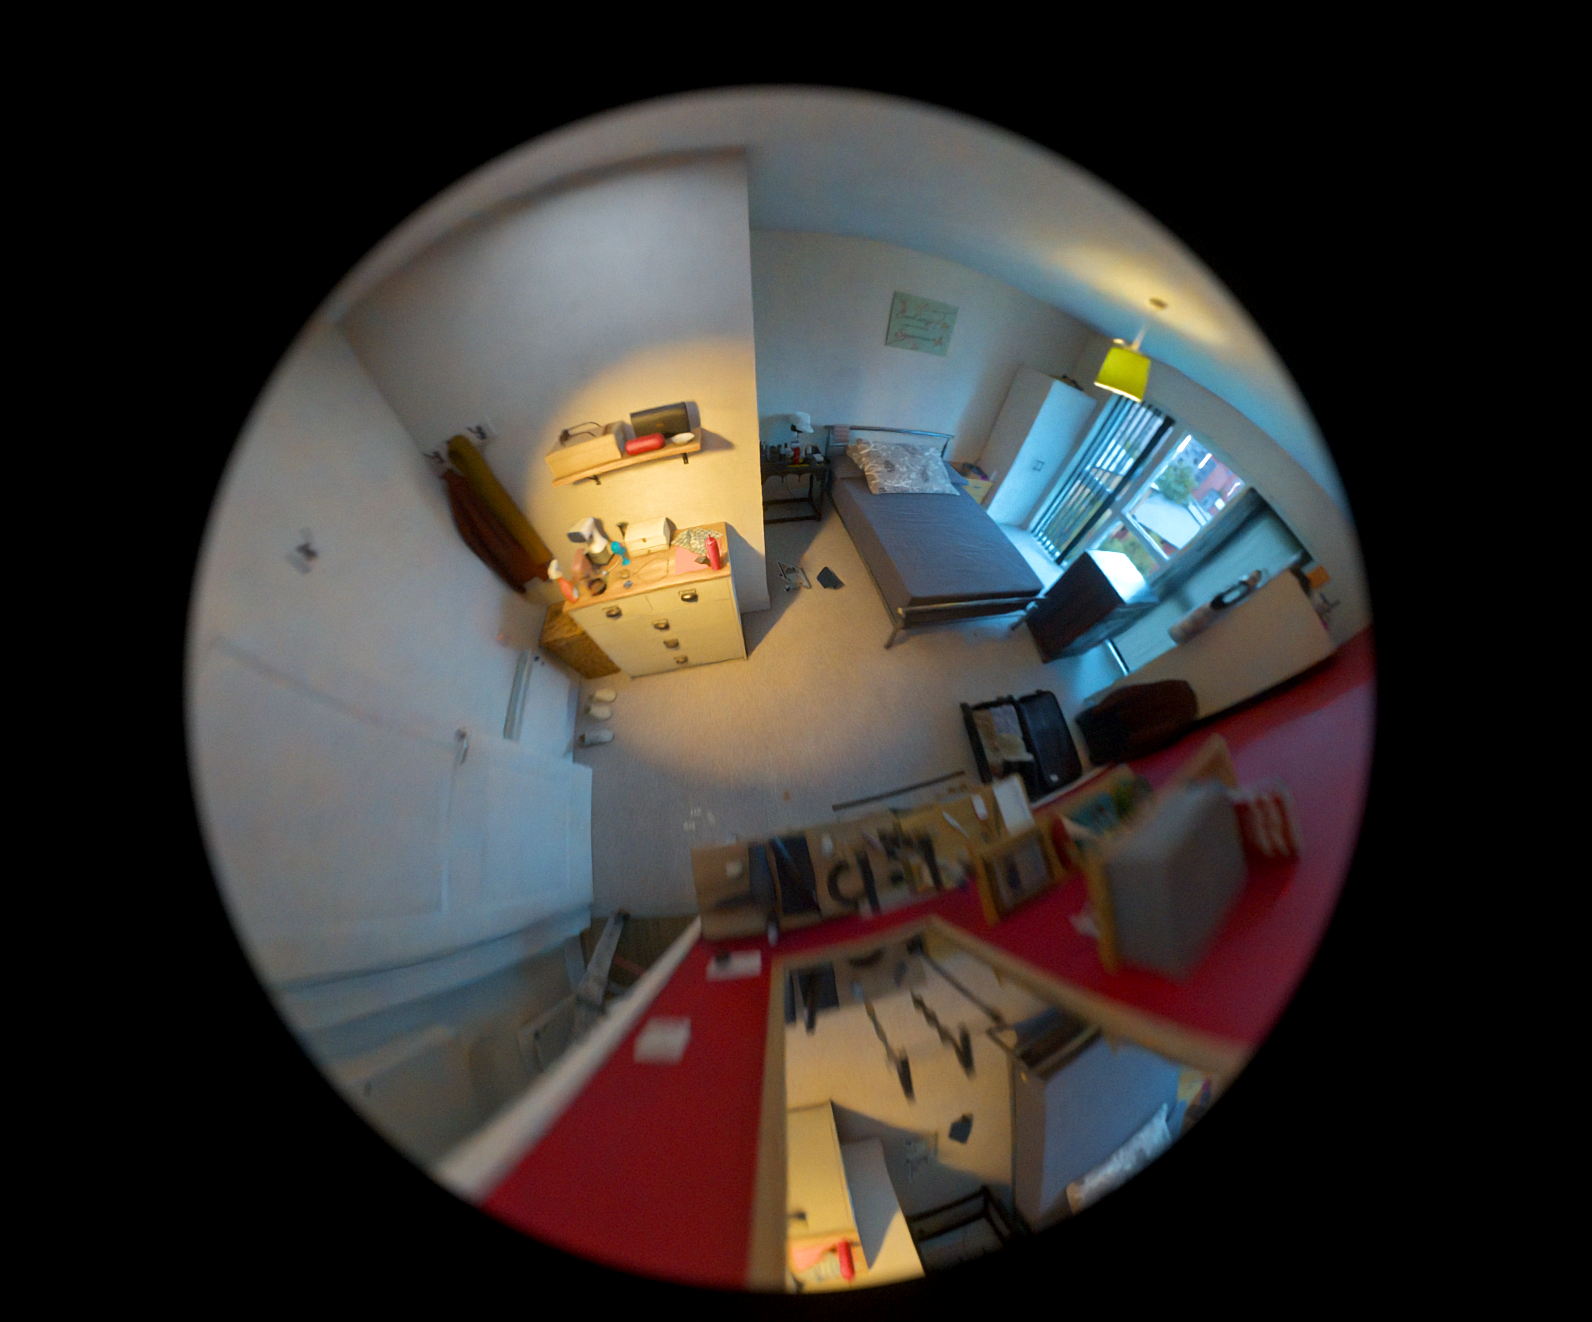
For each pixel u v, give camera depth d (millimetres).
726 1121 166
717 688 2015
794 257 970
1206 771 308
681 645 1794
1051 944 342
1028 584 1802
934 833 923
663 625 1560
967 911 625
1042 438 1874
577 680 2014
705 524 1530
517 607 1421
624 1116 155
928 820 972
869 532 2051
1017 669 2082
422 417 523
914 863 910
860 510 2095
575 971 1137
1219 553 924
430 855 568
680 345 721
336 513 341
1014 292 988
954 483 2402
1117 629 1723
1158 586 1551
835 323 1431
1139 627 1843
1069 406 1517
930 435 2278
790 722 1911
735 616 1651
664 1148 119
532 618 1562
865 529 2104
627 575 1323
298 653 239
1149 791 551
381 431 411
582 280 410
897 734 1870
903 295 1193
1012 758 1633
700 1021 388
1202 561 1086
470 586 1052
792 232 807
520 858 978
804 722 1911
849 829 952
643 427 914
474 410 628
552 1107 133
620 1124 142
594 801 1673
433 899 520
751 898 807
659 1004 444
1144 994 133
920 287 1125
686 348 736
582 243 300
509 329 447
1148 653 1787
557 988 971
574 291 433
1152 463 1258
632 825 1622
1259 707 560
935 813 982
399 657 668
